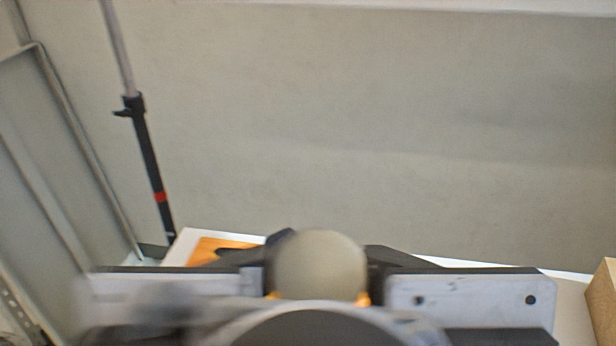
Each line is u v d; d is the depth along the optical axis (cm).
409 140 116.2
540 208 120.5
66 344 127.2
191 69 116.5
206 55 113.2
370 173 124.9
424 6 59.6
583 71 96.9
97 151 141.0
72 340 133.5
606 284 57.4
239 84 116.3
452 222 129.5
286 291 16.3
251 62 111.9
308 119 118.5
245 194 139.2
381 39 101.9
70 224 133.4
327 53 106.5
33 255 119.8
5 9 110.3
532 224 124.2
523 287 11.0
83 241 138.8
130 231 157.9
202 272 11.7
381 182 126.0
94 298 11.4
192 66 115.9
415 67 104.2
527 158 112.4
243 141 127.1
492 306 11.1
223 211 145.7
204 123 126.0
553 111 103.7
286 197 136.5
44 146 123.8
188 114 125.3
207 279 11.2
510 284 11.0
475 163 116.3
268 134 123.9
